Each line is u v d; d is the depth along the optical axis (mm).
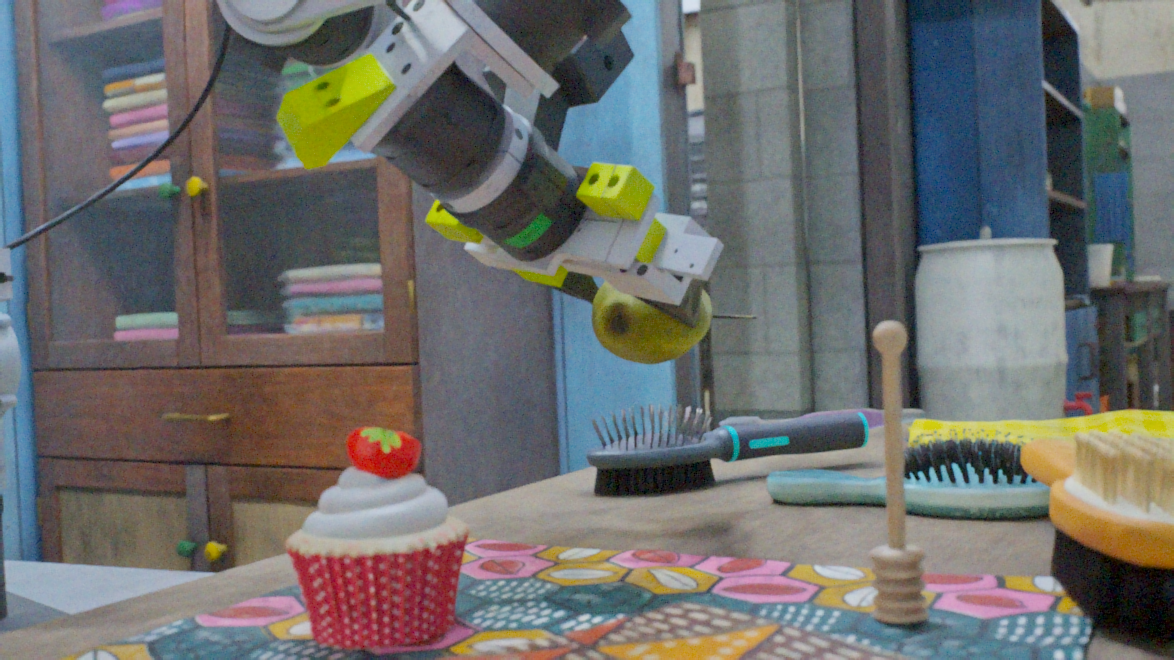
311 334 1920
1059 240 4328
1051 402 3221
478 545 625
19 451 2263
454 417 1915
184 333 2061
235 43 573
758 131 3250
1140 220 7885
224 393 2020
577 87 630
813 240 3290
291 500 1963
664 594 505
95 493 2201
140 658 441
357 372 1875
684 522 669
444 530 455
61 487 2249
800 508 696
